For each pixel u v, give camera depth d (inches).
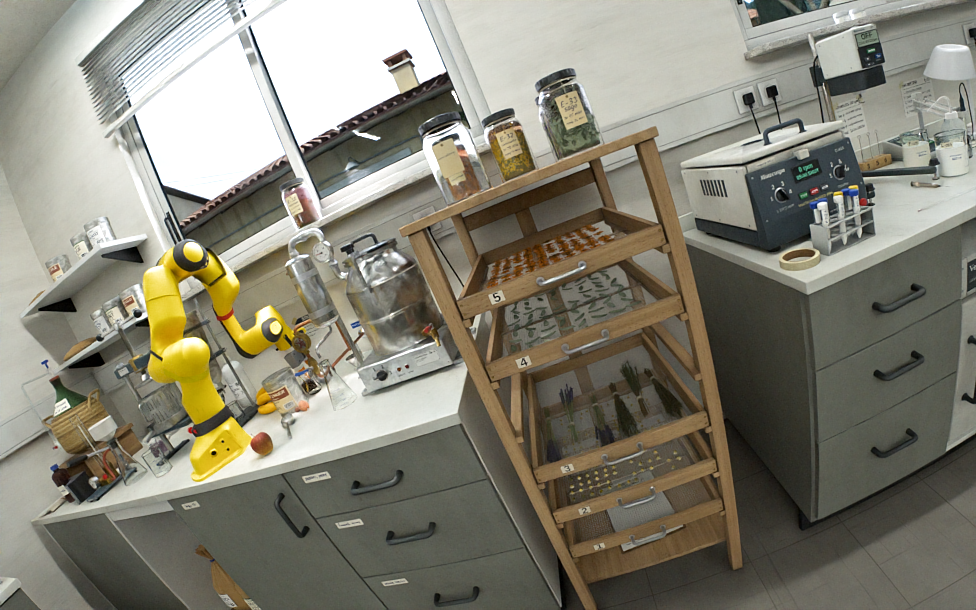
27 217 60.71
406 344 43.13
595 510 37.98
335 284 61.58
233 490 38.45
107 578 50.06
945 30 41.84
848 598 30.56
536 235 50.34
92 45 48.82
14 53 47.93
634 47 49.52
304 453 36.48
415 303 43.29
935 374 30.73
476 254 51.84
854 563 33.34
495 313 46.62
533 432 42.79
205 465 39.70
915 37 43.04
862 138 50.29
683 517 38.01
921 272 27.92
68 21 49.19
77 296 65.28
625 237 30.08
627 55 49.91
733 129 51.81
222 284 48.04
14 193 59.25
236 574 43.40
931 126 47.04
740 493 49.99
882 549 32.74
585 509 37.95
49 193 59.01
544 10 48.74
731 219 40.97
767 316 36.97
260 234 61.73
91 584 52.61
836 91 37.73
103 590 51.83
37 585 43.61
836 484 34.92
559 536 39.03
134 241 58.09
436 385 40.13
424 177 51.85
